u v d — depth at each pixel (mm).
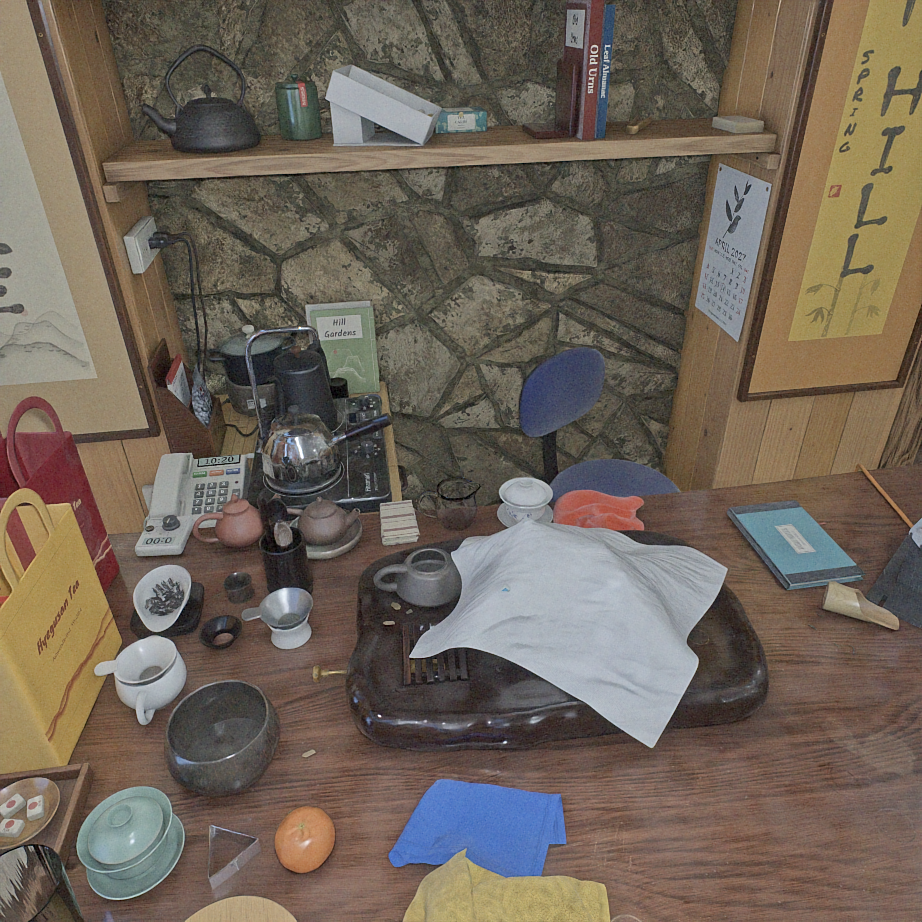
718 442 1827
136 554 1236
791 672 999
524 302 1833
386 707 891
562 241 1767
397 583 1073
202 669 1020
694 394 1935
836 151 1444
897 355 1729
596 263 1816
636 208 1758
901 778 862
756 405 1756
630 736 917
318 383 1520
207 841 810
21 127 1210
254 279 1694
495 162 1391
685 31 1569
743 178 1589
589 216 1758
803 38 1345
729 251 1678
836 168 1462
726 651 975
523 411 1765
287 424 1346
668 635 899
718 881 765
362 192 1645
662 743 907
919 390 1800
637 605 917
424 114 1355
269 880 773
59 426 1031
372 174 1626
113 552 1179
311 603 1047
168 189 1588
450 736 868
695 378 1920
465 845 777
